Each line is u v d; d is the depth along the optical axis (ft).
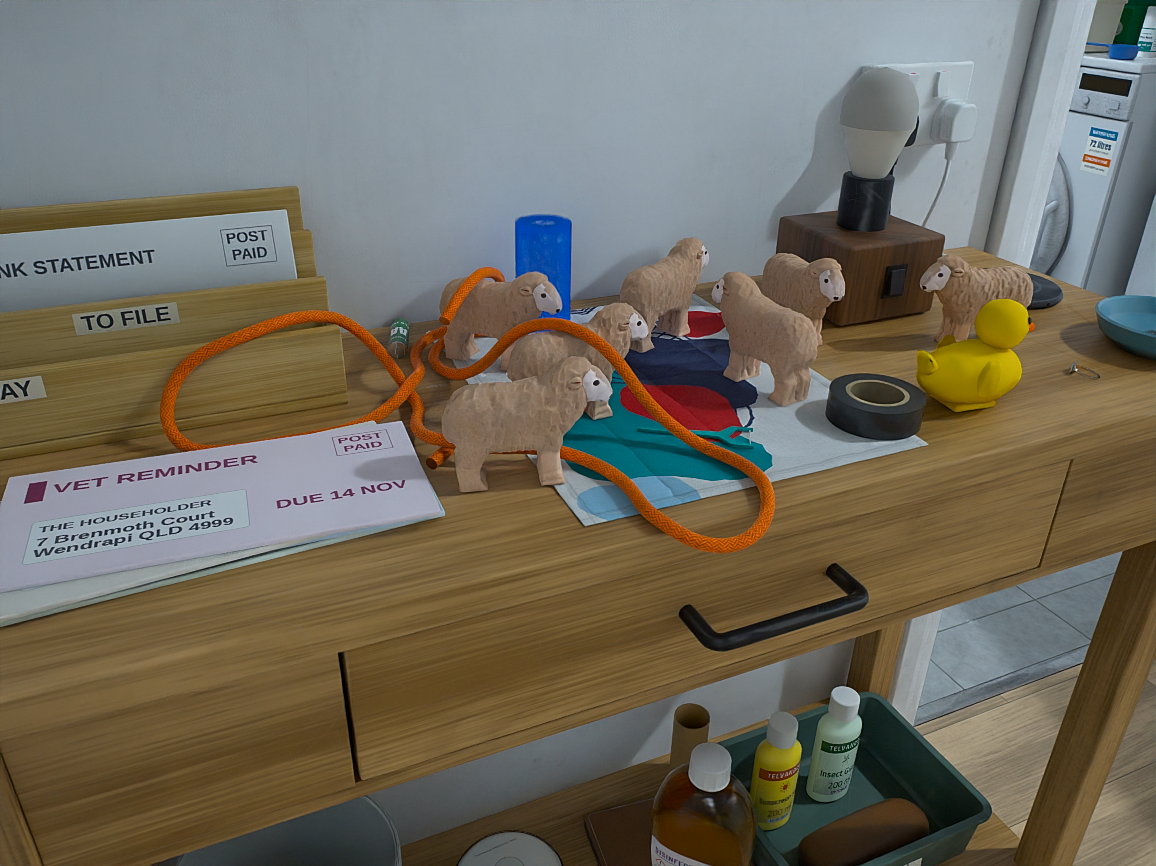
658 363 2.308
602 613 1.782
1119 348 2.460
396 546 1.612
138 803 1.537
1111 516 2.387
